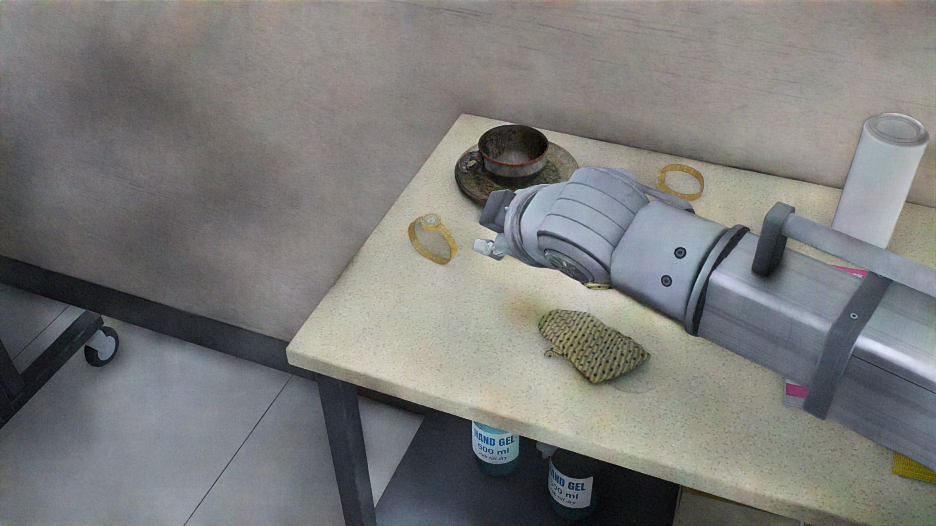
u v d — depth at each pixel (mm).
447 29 1214
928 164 1075
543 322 958
